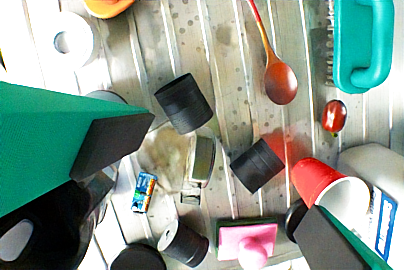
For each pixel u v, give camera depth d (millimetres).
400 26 384
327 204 394
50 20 300
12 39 337
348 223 352
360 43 345
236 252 445
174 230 406
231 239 437
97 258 446
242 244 432
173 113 343
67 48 323
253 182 375
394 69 404
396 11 377
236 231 433
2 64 427
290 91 388
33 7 332
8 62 345
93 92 342
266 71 373
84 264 448
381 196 322
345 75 356
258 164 372
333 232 55
